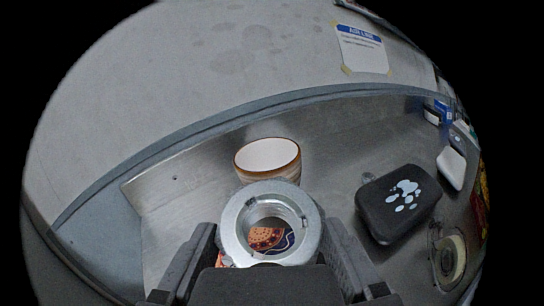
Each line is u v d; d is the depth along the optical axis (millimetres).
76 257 333
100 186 281
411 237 202
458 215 183
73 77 115
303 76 306
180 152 313
